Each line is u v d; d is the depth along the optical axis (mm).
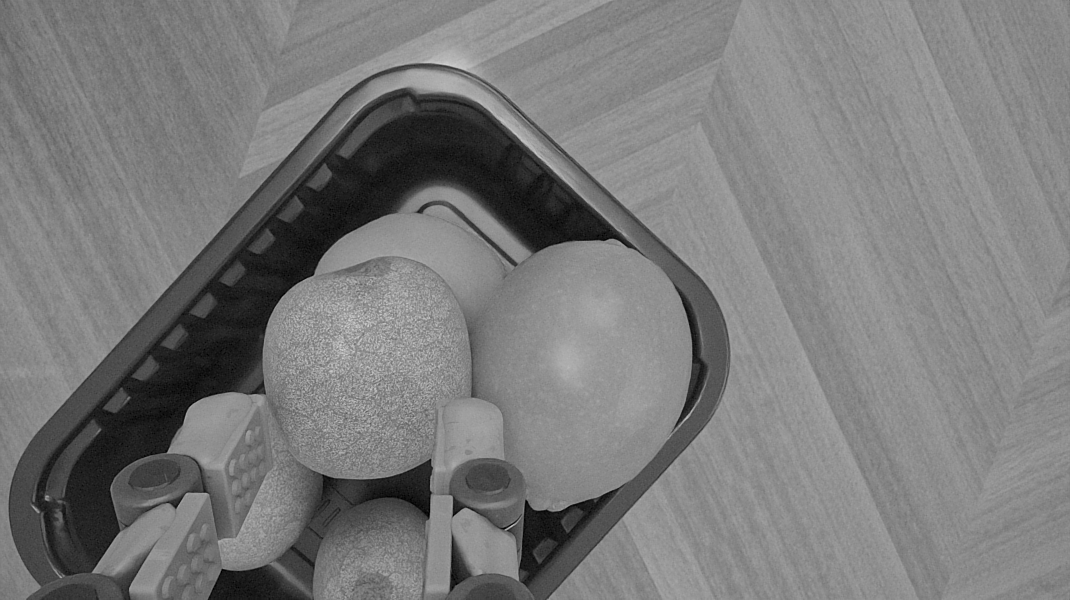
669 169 242
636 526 248
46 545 197
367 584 195
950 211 247
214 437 126
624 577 249
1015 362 250
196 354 217
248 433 132
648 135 241
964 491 252
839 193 245
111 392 196
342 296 148
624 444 168
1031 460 252
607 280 169
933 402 250
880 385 249
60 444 195
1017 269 249
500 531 117
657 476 202
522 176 210
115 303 238
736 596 251
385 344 148
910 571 253
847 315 247
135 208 236
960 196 247
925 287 248
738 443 248
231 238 194
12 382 238
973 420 251
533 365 163
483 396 172
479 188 238
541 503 180
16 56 232
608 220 197
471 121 201
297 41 236
